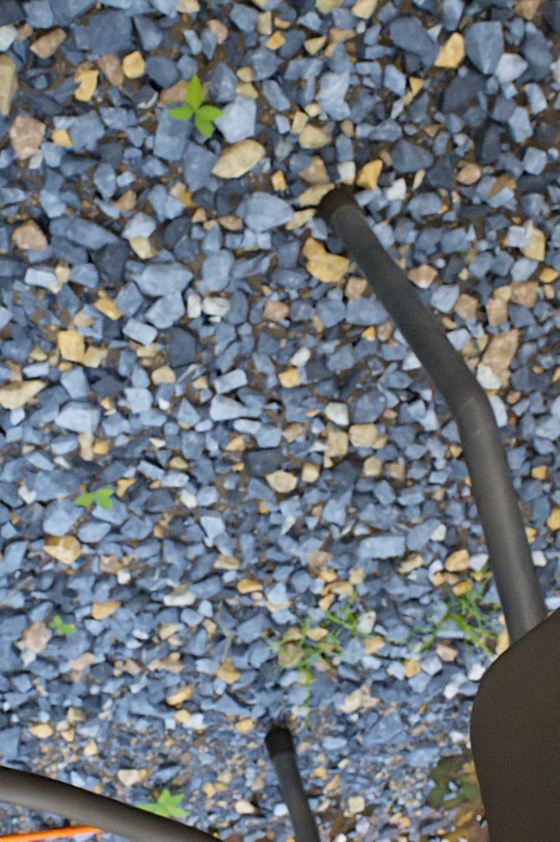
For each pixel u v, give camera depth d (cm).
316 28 92.0
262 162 97.3
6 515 109.5
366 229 93.1
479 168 102.0
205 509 114.4
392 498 117.7
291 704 131.4
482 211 104.0
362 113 96.4
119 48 89.9
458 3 93.9
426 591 125.6
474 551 125.1
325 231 101.5
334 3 91.6
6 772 22.8
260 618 123.0
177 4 88.5
